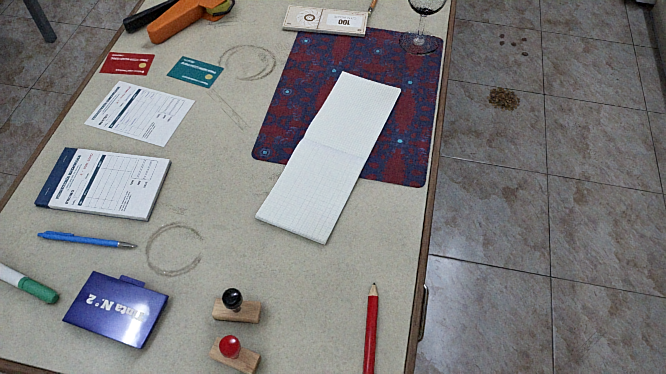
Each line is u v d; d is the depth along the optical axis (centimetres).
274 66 89.4
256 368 59.3
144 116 82.4
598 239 175.2
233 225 71.1
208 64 89.4
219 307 62.3
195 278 66.5
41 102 209.6
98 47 229.2
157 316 62.3
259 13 97.8
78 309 62.6
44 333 62.0
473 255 171.3
